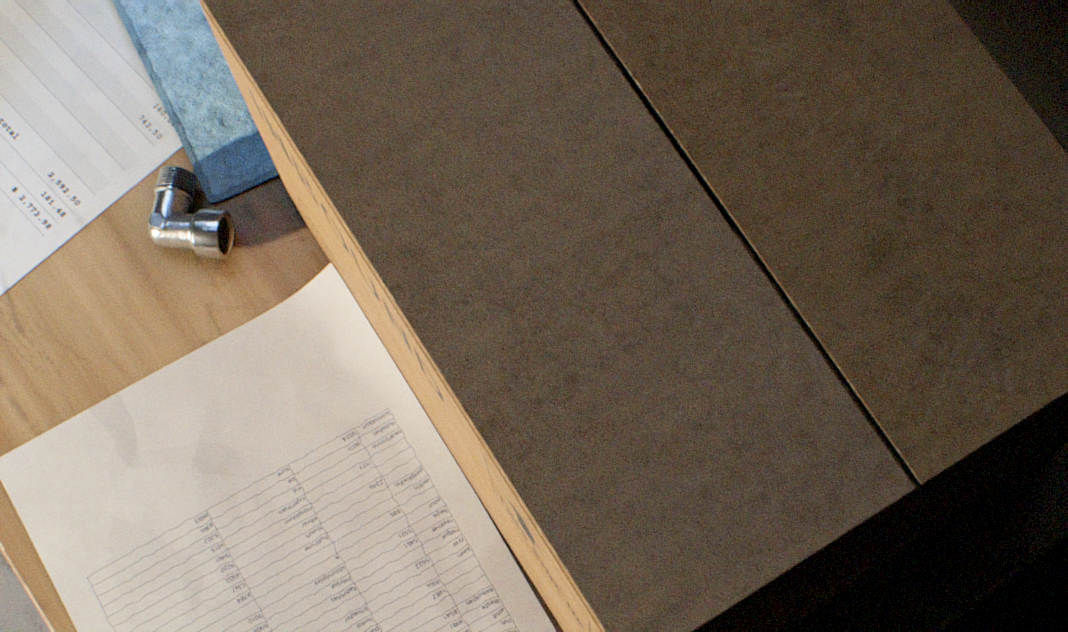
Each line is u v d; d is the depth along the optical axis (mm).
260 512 776
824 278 593
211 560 770
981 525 772
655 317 590
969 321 588
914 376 583
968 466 605
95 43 844
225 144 826
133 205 820
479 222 600
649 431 578
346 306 793
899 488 572
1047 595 1680
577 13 623
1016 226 598
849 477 573
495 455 576
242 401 791
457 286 593
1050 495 776
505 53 618
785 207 601
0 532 776
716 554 566
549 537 568
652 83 614
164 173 803
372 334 788
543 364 585
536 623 761
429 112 612
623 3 624
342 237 640
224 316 804
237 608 763
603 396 582
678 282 593
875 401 580
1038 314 589
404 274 595
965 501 721
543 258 596
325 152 608
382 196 603
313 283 798
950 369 583
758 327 588
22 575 770
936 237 597
